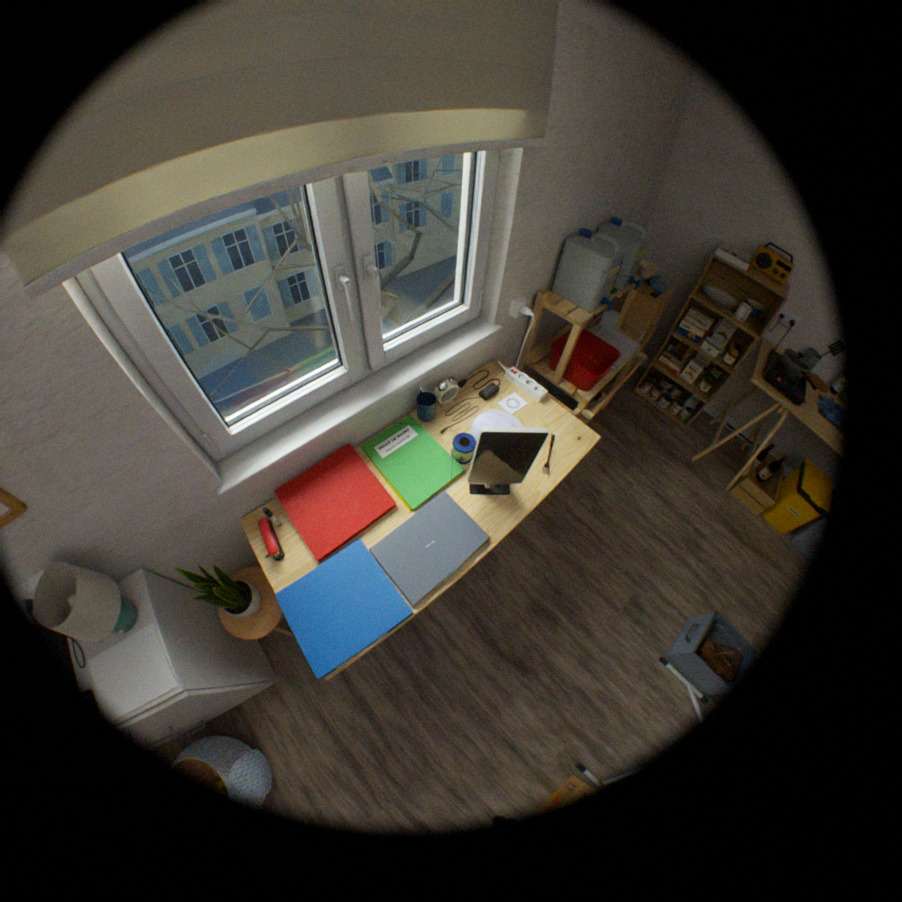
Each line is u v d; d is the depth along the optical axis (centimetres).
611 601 142.9
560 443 124.4
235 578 118.7
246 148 45.1
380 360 117.5
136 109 31.4
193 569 108.8
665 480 185.3
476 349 143.5
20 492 50.6
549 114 84.2
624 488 184.6
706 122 128.7
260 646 135.1
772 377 128.3
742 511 163.6
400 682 126.2
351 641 78.0
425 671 129.3
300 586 90.3
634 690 112.1
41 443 50.5
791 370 125.0
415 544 99.3
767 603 122.8
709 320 180.7
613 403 229.4
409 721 114.4
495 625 141.6
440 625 143.1
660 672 115.1
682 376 202.8
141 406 63.7
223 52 33.2
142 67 28.1
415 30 45.7
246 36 33.3
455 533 101.2
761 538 149.3
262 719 112.4
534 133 79.9
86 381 52.4
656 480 186.0
